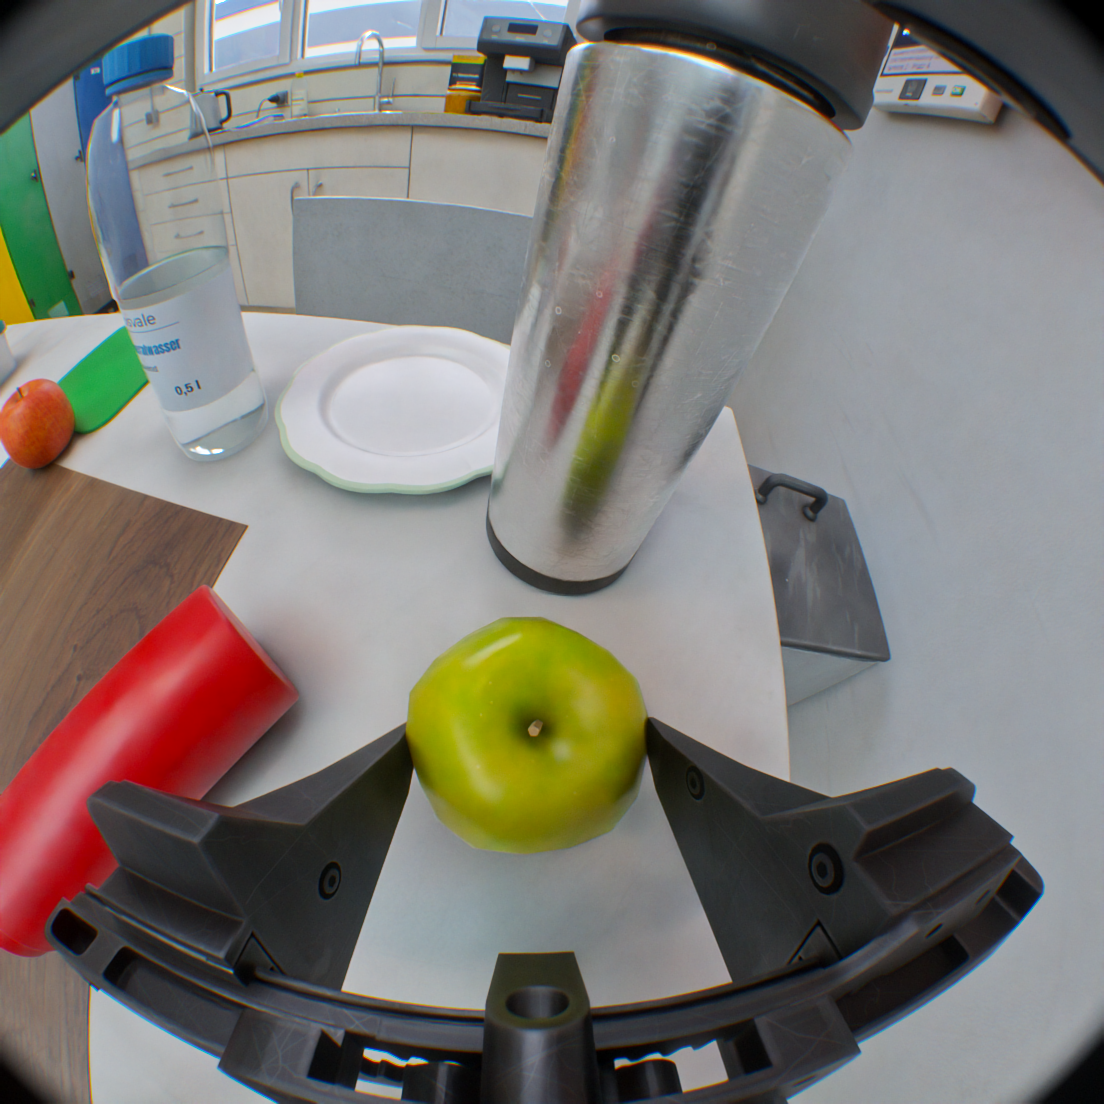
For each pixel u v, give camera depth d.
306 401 0.222
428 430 0.233
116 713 0.079
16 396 0.136
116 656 0.130
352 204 0.391
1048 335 0.238
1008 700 0.269
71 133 0.581
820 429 0.772
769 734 0.171
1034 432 0.278
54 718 0.102
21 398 0.140
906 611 0.473
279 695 0.116
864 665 0.478
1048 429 0.257
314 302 0.491
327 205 0.392
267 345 0.274
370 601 0.177
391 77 0.999
